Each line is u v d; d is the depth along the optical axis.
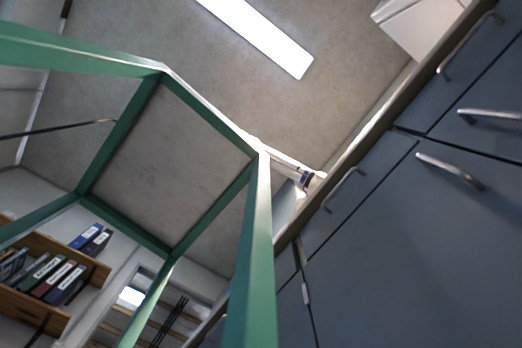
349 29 1.873
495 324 0.222
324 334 0.390
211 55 1.952
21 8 1.540
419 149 0.440
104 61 0.326
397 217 0.395
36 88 1.995
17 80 1.806
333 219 0.561
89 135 2.201
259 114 2.115
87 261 1.768
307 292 0.485
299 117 2.119
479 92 0.394
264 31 1.832
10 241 0.457
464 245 0.283
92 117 2.142
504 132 0.318
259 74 1.999
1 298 1.371
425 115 0.480
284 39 1.850
